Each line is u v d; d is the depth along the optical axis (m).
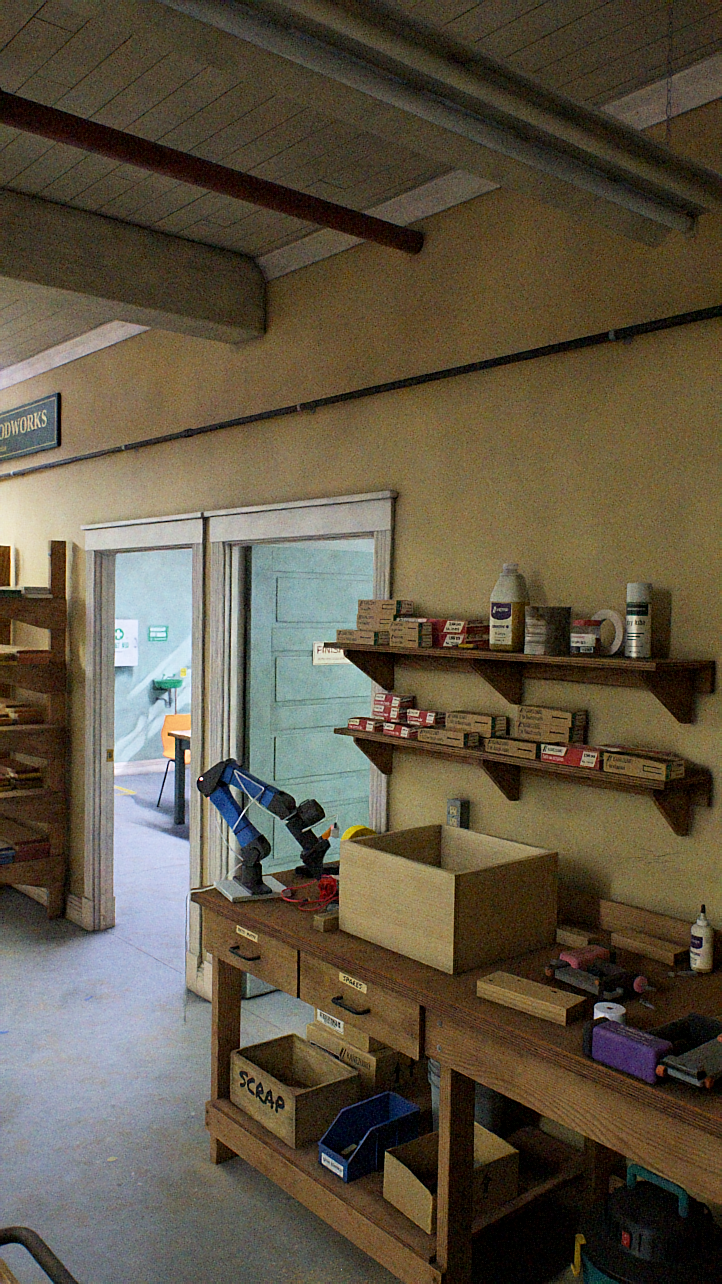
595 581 2.957
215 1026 3.227
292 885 3.292
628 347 2.859
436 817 3.476
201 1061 3.971
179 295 3.943
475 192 3.283
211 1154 3.256
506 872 2.628
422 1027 2.452
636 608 2.698
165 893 6.247
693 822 2.723
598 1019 2.085
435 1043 2.431
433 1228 2.550
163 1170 3.206
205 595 4.601
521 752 2.930
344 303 3.816
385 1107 3.014
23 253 3.545
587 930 2.880
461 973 2.527
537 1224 2.956
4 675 5.456
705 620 2.687
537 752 2.892
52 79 2.760
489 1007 2.316
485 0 2.372
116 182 3.430
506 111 1.859
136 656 10.316
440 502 3.440
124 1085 3.764
